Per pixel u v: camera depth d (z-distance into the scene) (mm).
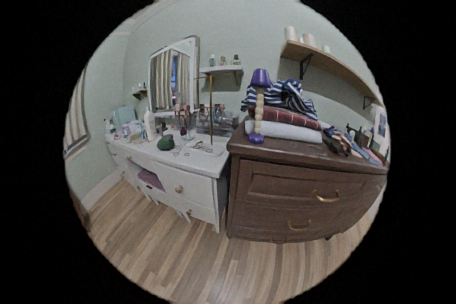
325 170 198
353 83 233
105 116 700
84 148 414
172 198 496
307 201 256
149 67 581
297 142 247
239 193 310
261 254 490
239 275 345
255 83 173
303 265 289
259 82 168
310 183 232
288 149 205
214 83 615
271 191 277
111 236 298
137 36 431
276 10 201
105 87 551
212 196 366
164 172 394
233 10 285
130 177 672
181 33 447
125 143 472
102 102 591
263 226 383
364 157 161
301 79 445
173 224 696
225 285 267
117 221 488
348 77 225
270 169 243
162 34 450
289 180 249
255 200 307
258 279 295
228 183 624
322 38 207
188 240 589
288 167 227
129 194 854
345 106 382
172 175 382
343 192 199
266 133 261
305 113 305
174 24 390
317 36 220
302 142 250
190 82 586
